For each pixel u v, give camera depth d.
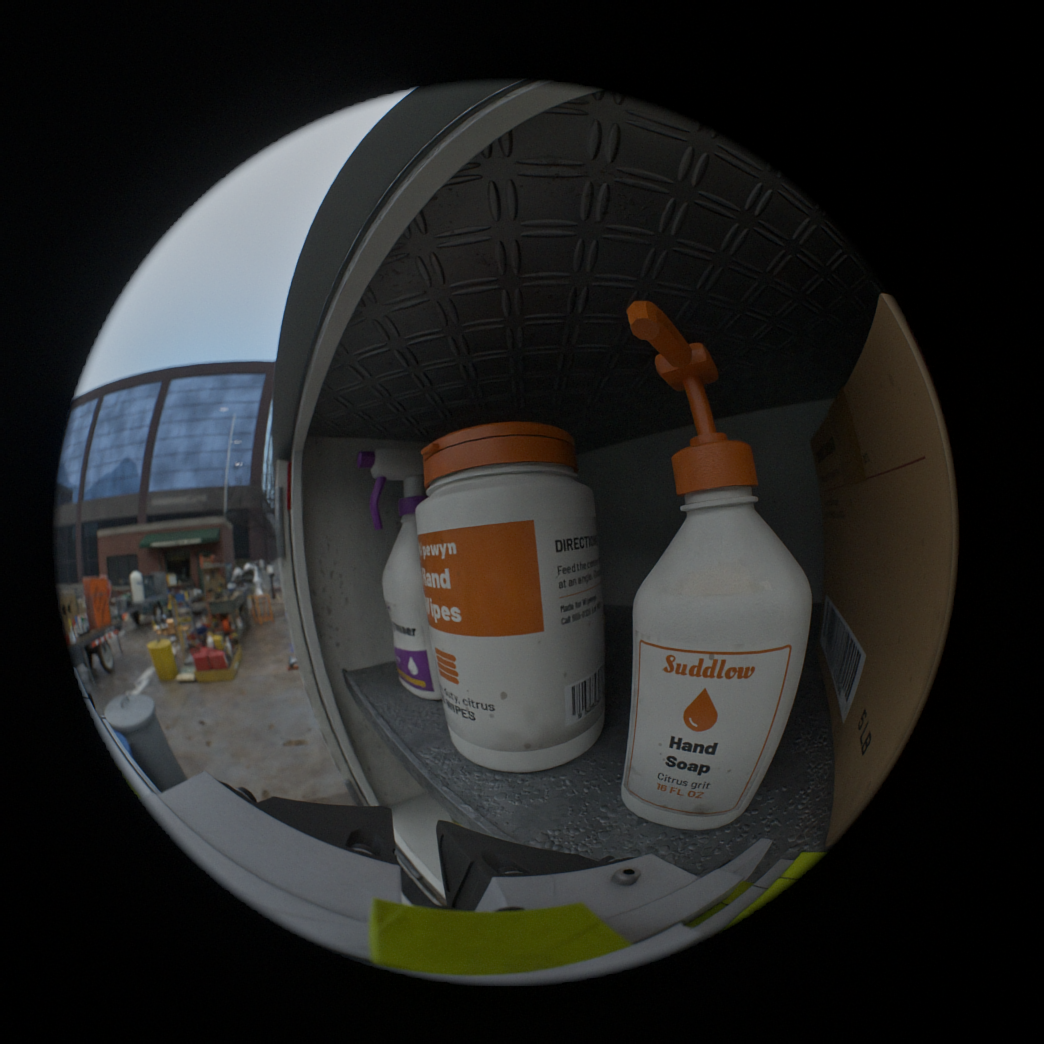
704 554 0.084
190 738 0.932
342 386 0.224
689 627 0.081
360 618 0.339
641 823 0.083
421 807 0.308
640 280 0.127
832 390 0.182
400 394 0.266
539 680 0.141
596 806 0.104
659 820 0.076
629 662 0.285
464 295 0.145
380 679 0.297
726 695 0.068
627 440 0.497
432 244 0.098
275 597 9.236
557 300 0.155
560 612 0.146
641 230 0.084
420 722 0.211
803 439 0.262
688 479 0.090
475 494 0.144
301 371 0.175
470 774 0.145
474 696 0.147
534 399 0.318
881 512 0.051
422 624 0.251
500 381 0.270
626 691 0.227
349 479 0.344
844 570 0.106
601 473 0.548
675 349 0.076
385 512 0.374
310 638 0.273
